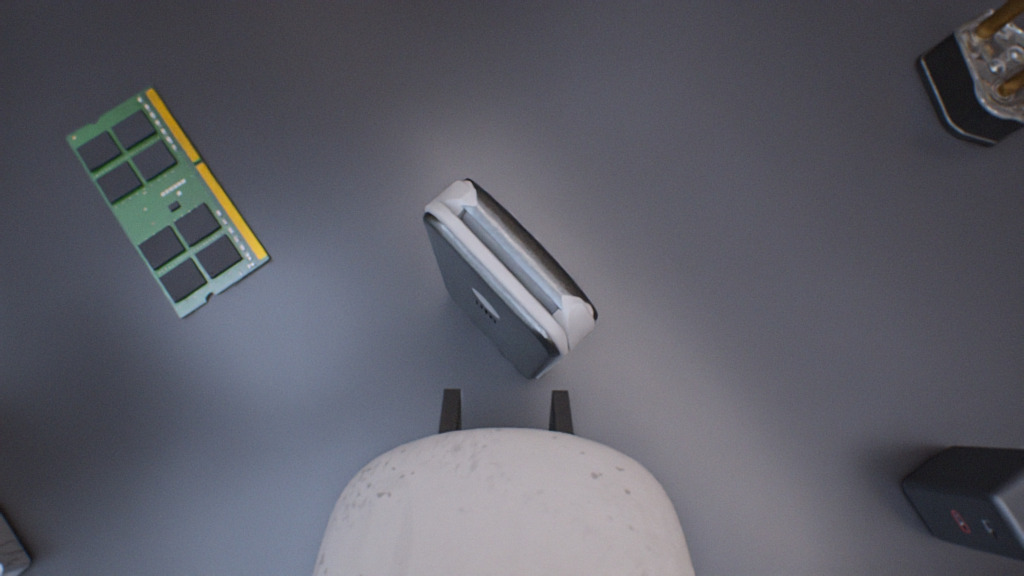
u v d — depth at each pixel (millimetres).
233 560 232
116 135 263
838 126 286
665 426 252
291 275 257
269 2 285
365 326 254
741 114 285
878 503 249
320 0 286
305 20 284
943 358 264
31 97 268
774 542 244
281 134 271
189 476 238
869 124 287
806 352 262
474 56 284
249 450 241
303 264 258
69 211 258
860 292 269
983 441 257
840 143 284
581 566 93
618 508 106
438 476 108
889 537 247
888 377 261
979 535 219
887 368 262
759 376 258
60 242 255
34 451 236
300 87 276
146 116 267
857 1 302
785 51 293
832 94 290
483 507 101
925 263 273
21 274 251
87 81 271
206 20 281
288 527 236
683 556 109
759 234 272
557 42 288
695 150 279
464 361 253
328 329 253
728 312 264
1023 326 269
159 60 275
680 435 251
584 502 104
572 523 100
